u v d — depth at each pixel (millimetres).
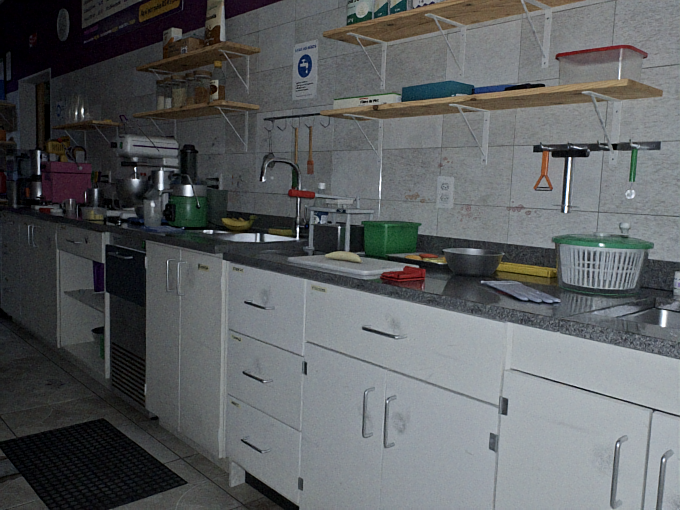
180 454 2517
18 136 6368
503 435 1344
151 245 2642
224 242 2295
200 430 2382
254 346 2069
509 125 2009
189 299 2405
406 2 2158
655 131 1671
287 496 1994
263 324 2023
